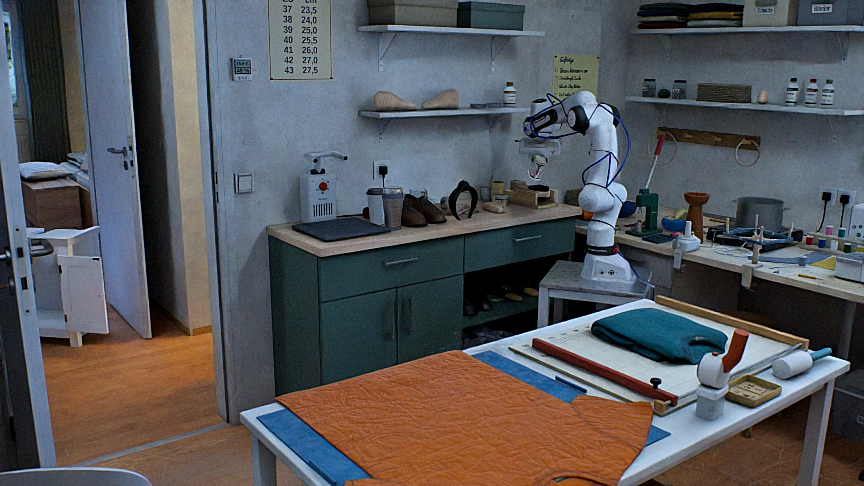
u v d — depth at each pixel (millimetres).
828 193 3445
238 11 2879
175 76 3914
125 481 1392
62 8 8256
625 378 1765
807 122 3511
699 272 3484
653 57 4157
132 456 2945
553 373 1873
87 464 2874
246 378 3218
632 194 4407
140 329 4210
